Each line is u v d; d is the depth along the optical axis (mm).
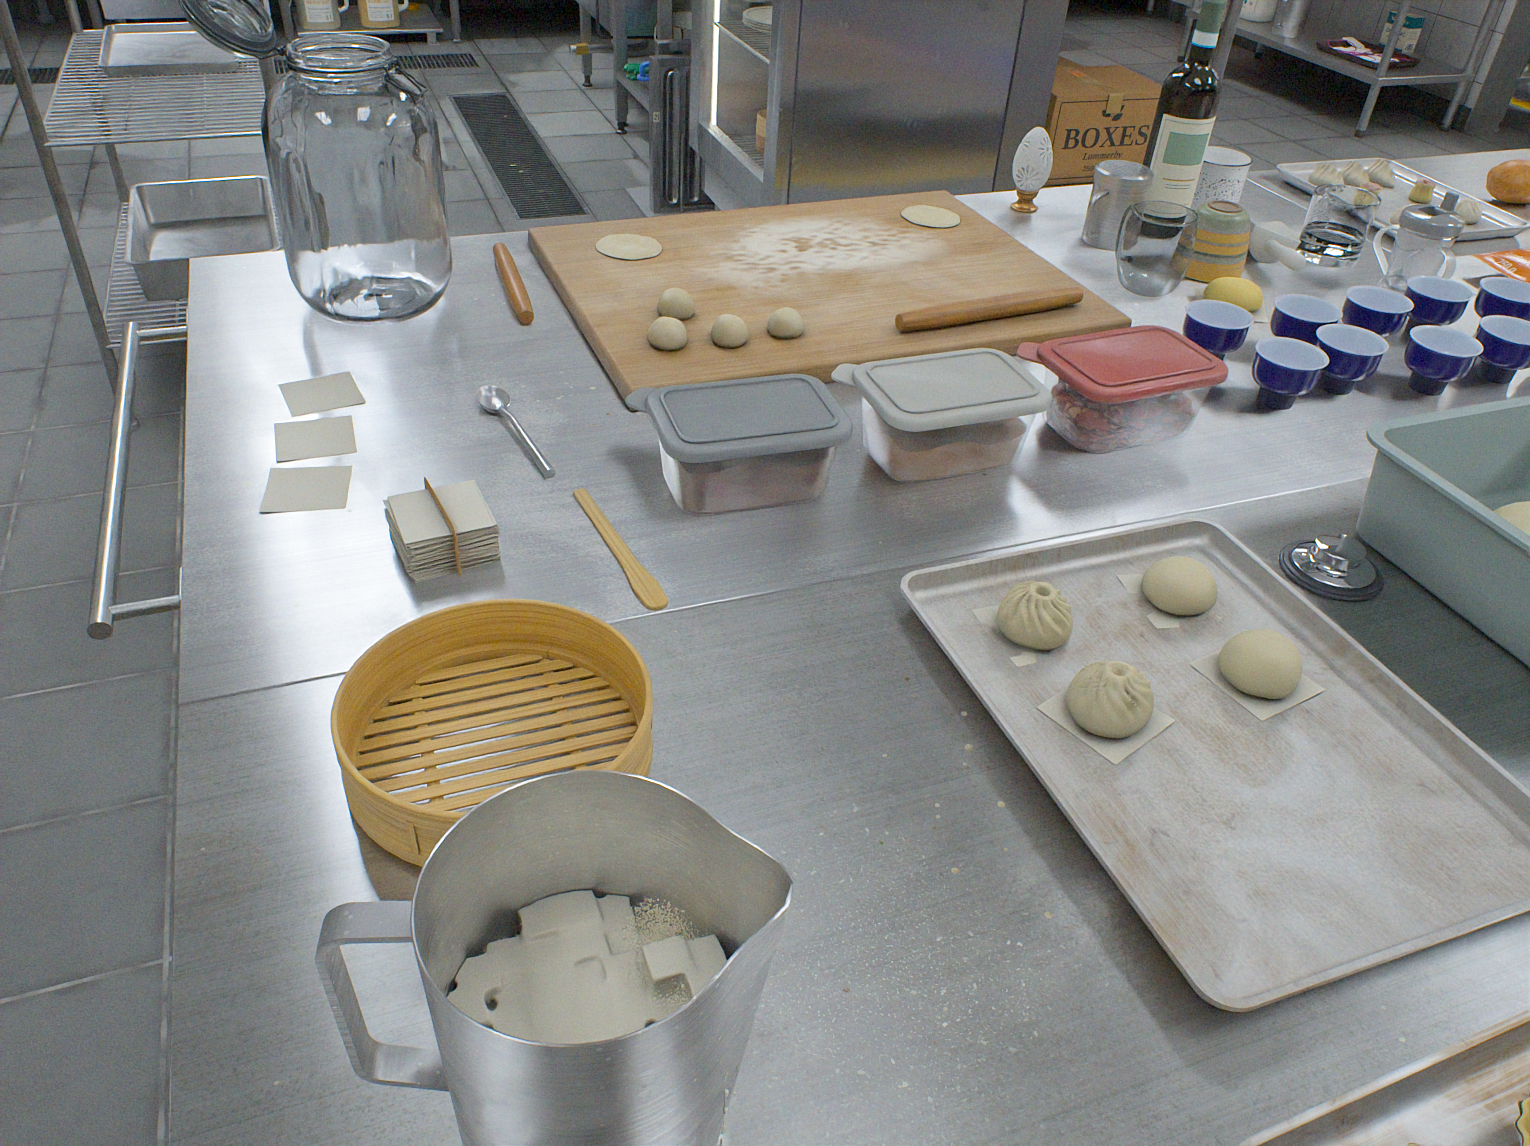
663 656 870
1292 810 776
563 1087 455
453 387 1179
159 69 2593
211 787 747
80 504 2342
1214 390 1263
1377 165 1845
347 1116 583
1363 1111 604
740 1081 608
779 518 1023
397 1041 616
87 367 2787
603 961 566
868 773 787
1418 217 1439
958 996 655
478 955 573
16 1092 1388
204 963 646
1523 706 877
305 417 1117
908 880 718
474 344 1256
